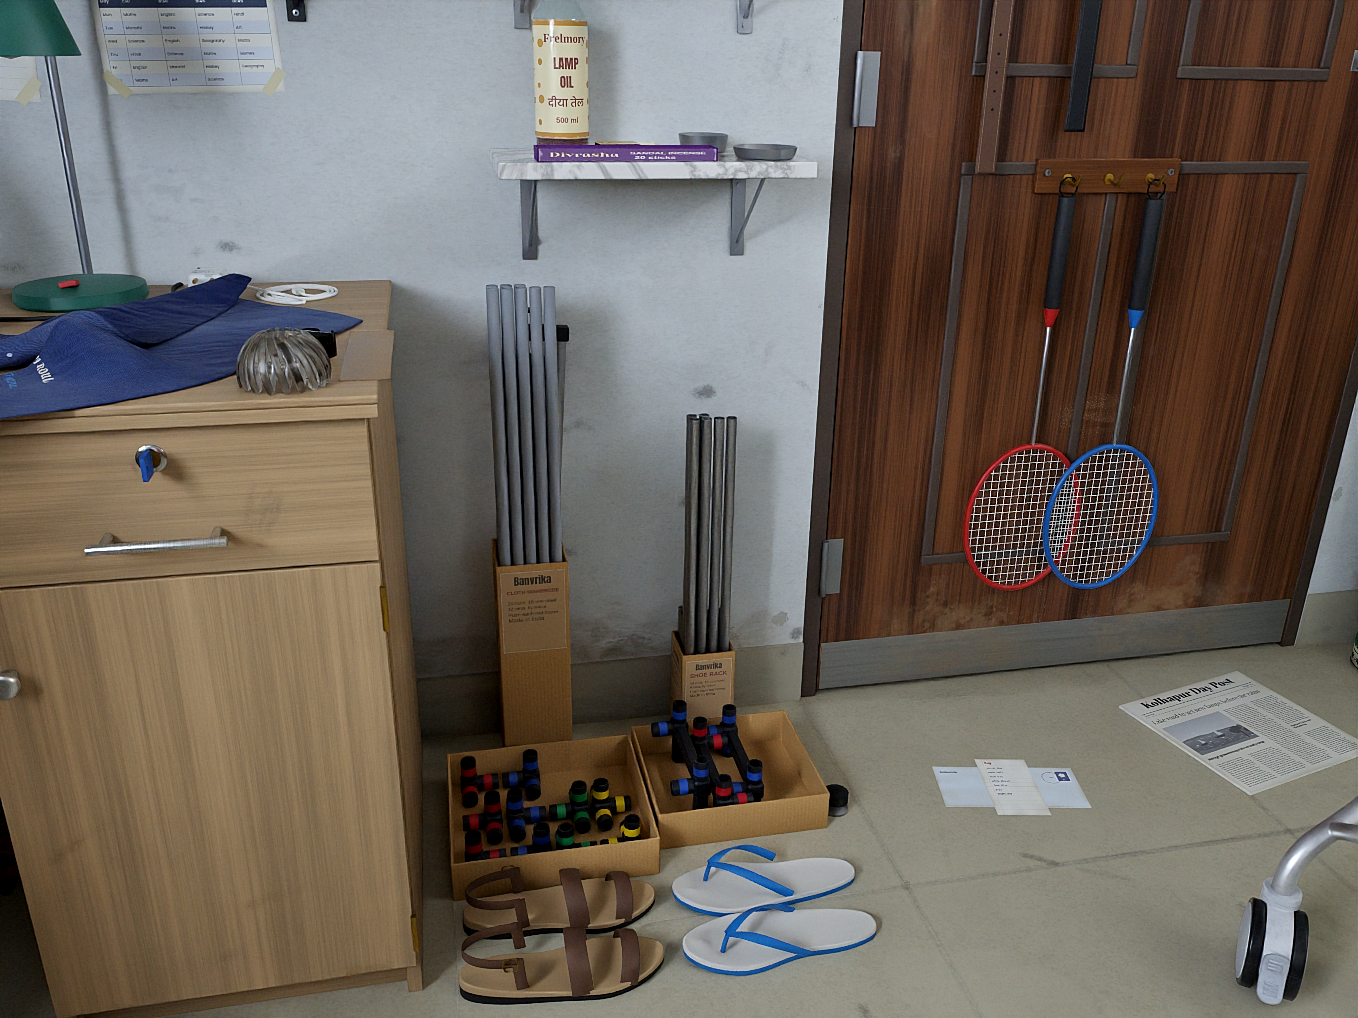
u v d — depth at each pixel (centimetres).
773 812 160.9
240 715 114.5
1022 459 188.5
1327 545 209.8
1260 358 190.8
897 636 196.3
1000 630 200.6
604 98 152.9
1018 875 155.5
